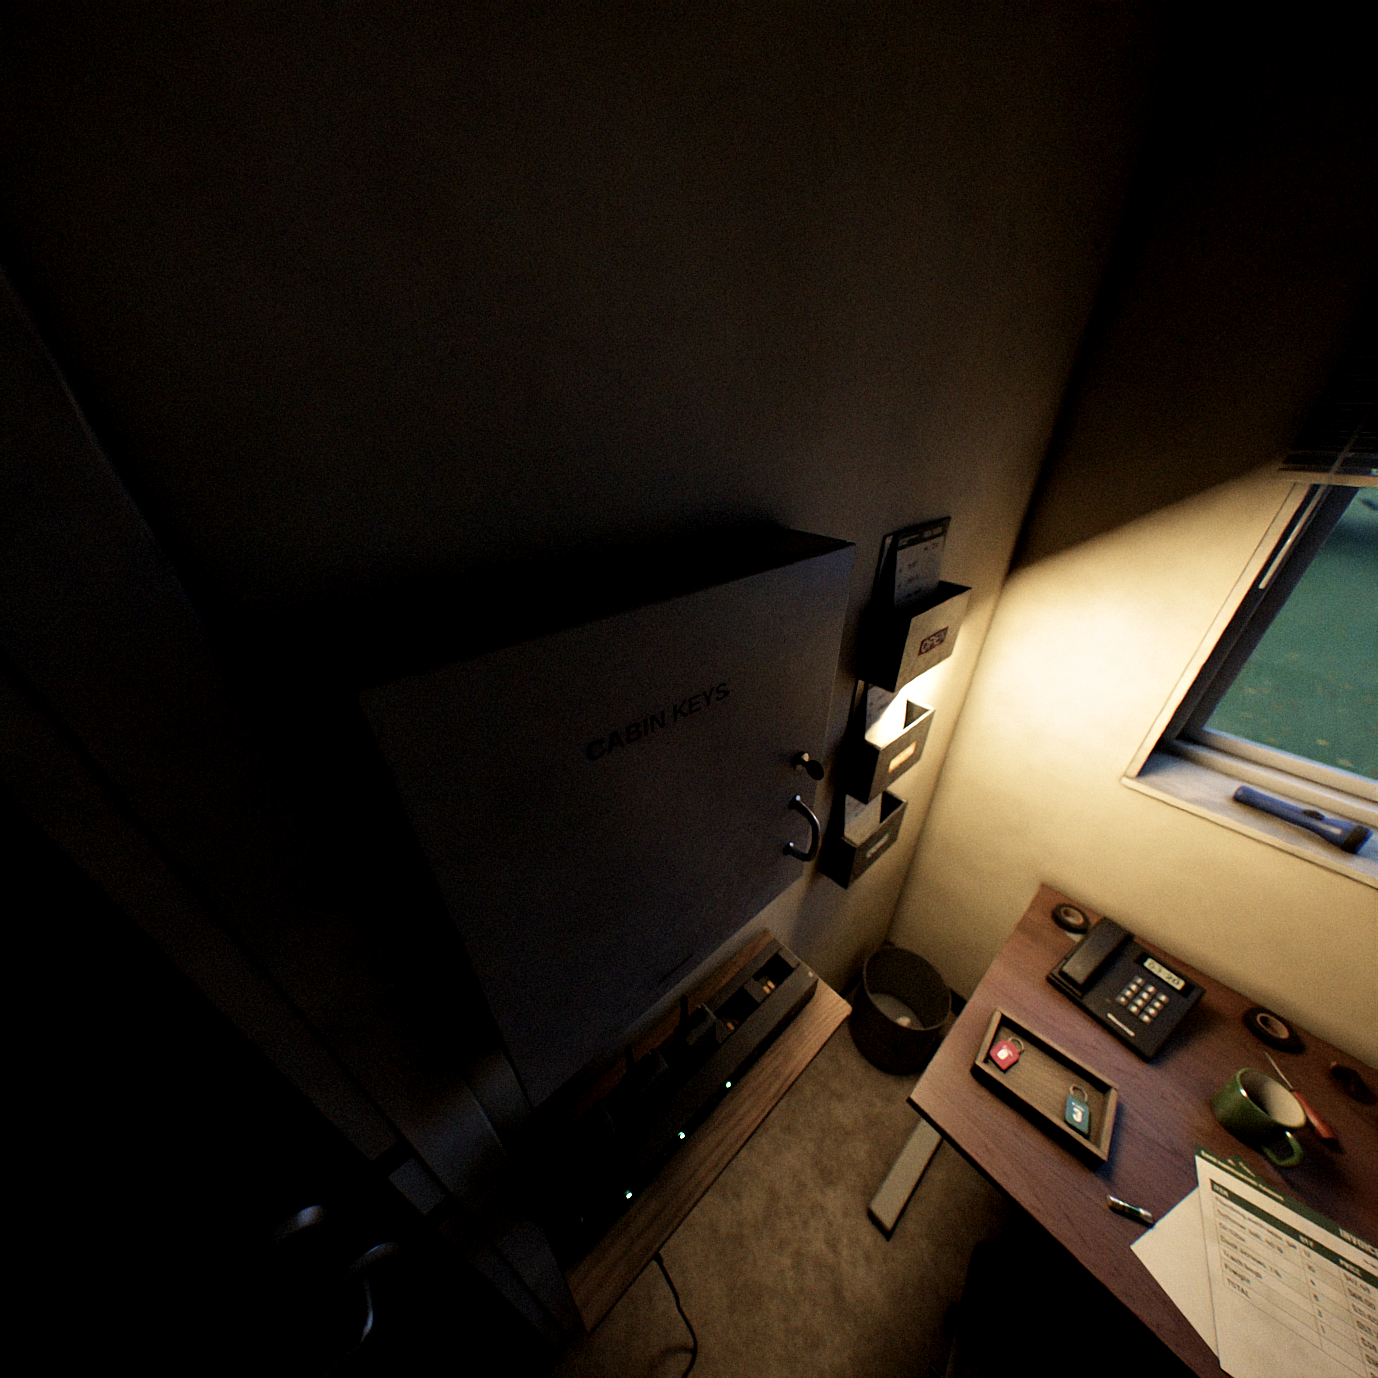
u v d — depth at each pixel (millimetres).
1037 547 1043
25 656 212
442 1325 727
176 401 222
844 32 362
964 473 768
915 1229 1251
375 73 223
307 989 359
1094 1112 858
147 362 213
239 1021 339
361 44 218
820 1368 1072
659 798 434
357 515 282
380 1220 540
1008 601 1121
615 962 491
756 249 383
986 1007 1014
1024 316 701
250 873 304
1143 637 963
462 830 311
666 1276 930
